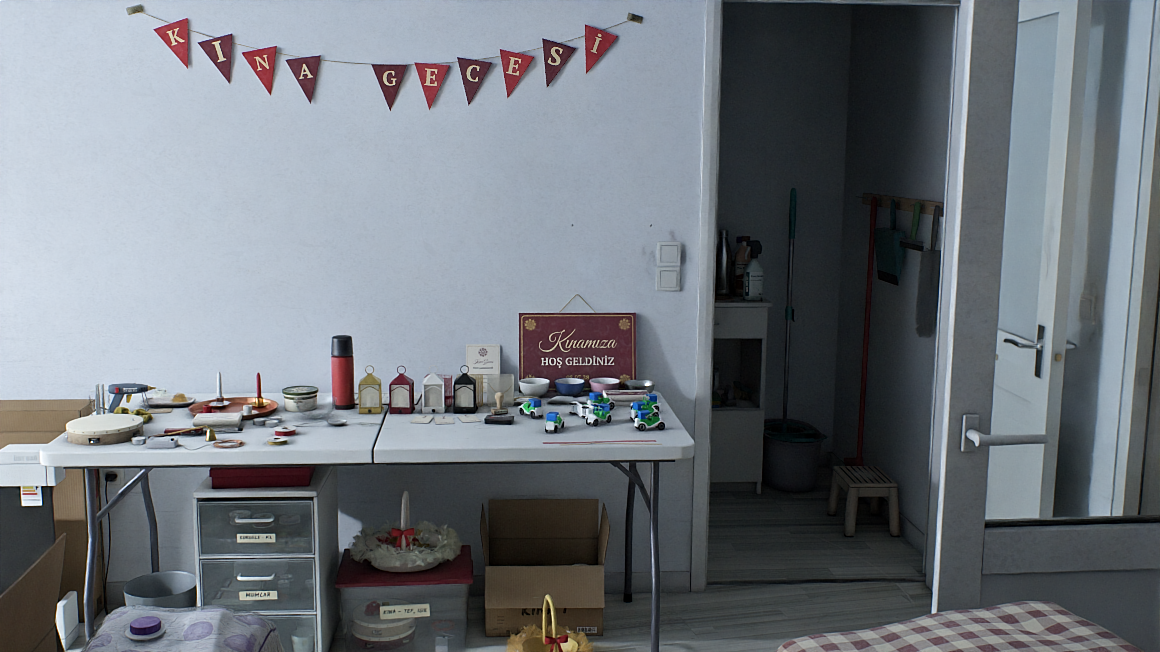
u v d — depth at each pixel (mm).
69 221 3751
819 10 5371
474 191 3831
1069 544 2164
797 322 5599
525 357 3890
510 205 3847
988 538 2145
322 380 3894
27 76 3671
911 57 4633
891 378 4873
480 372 3894
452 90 3775
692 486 4049
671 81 3822
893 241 4645
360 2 3710
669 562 4087
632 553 4071
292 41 3713
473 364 3898
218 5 3679
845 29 5394
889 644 1729
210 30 3690
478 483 3990
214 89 3719
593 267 3901
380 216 3822
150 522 3826
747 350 5445
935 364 4173
